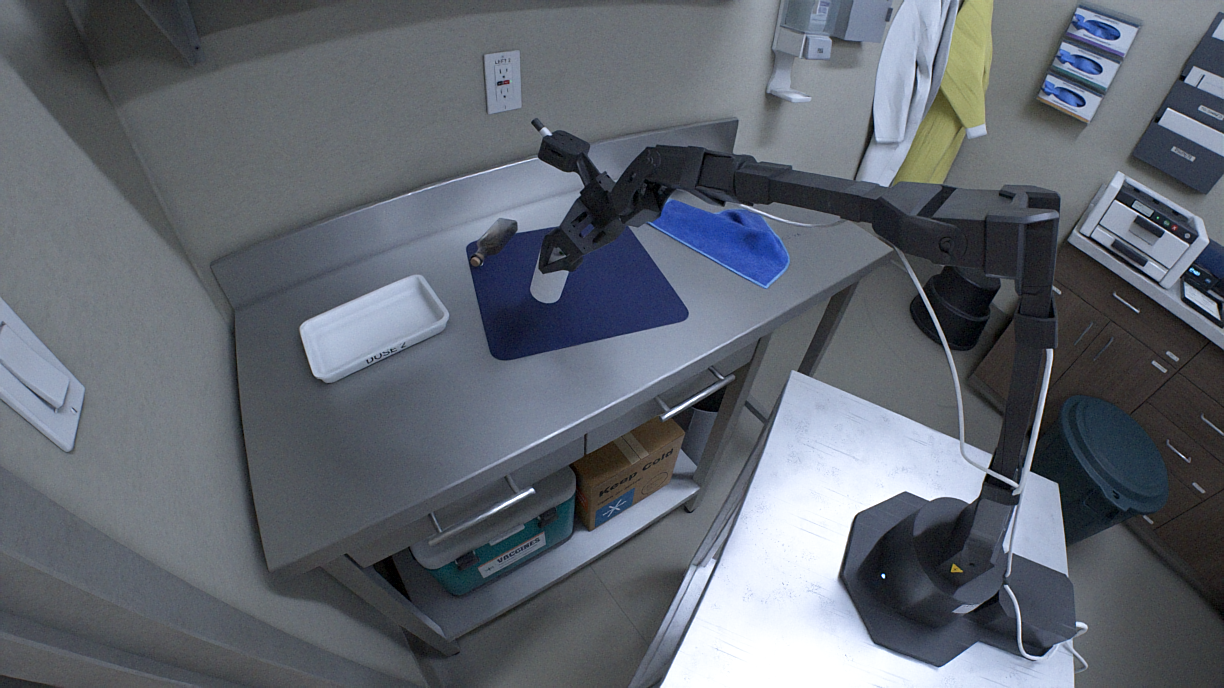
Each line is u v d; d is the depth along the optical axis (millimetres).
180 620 262
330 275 791
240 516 488
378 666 694
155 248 501
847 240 956
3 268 209
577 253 515
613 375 660
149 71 449
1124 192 1045
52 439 216
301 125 637
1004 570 382
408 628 808
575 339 702
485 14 694
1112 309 1189
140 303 418
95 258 340
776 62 1134
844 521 515
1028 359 274
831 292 858
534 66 811
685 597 1112
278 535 458
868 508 517
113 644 222
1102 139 1353
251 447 534
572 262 528
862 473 562
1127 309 1143
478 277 795
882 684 380
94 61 395
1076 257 1250
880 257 924
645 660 1006
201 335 592
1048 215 219
